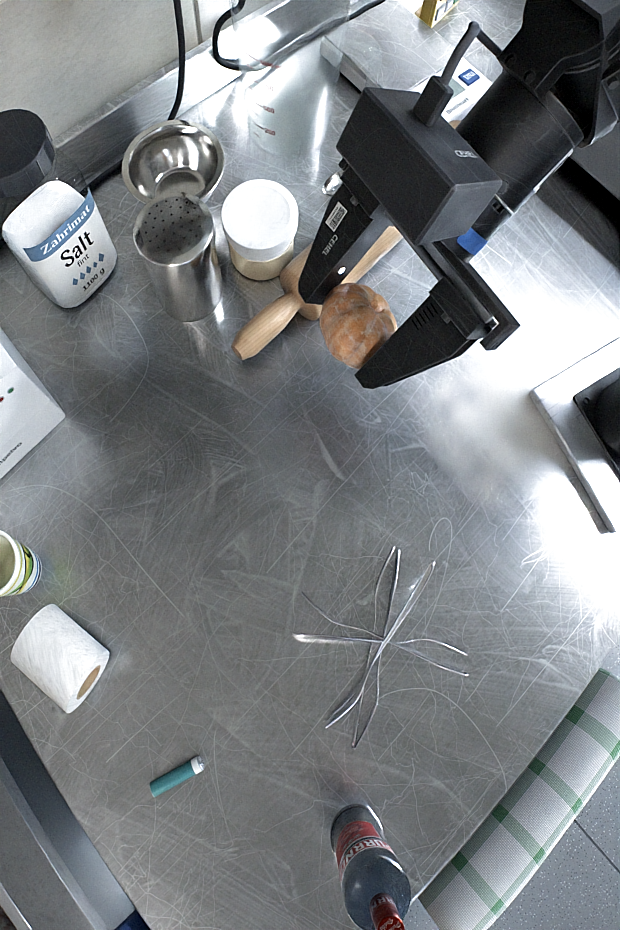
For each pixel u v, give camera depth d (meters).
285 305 0.502
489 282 0.558
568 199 0.600
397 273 0.561
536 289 0.555
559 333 0.536
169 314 0.535
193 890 0.364
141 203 0.592
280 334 0.534
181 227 0.480
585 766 0.401
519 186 0.291
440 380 0.517
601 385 0.499
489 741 0.403
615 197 0.602
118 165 0.604
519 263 0.567
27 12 0.452
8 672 0.419
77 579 0.448
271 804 0.388
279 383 0.515
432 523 0.467
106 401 0.507
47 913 0.368
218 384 0.514
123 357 0.524
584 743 0.414
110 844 0.375
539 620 0.437
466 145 0.257
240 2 0.528
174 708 0.413
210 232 0.460
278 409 0.505
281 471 0.484
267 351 0.527
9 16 0.443
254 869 0.370
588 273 0.563
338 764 0.399
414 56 0.643
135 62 0.572
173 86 0.602
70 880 0.388
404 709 0.413
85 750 0.400
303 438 0.495
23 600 0.441
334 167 0.612
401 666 0.425
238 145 0.624
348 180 0.346
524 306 0.547
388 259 0.567
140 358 0.524
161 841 0.377
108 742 0.402
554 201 0.598
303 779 0.395
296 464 0.486
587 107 0.285
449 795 0.389
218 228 0.580
